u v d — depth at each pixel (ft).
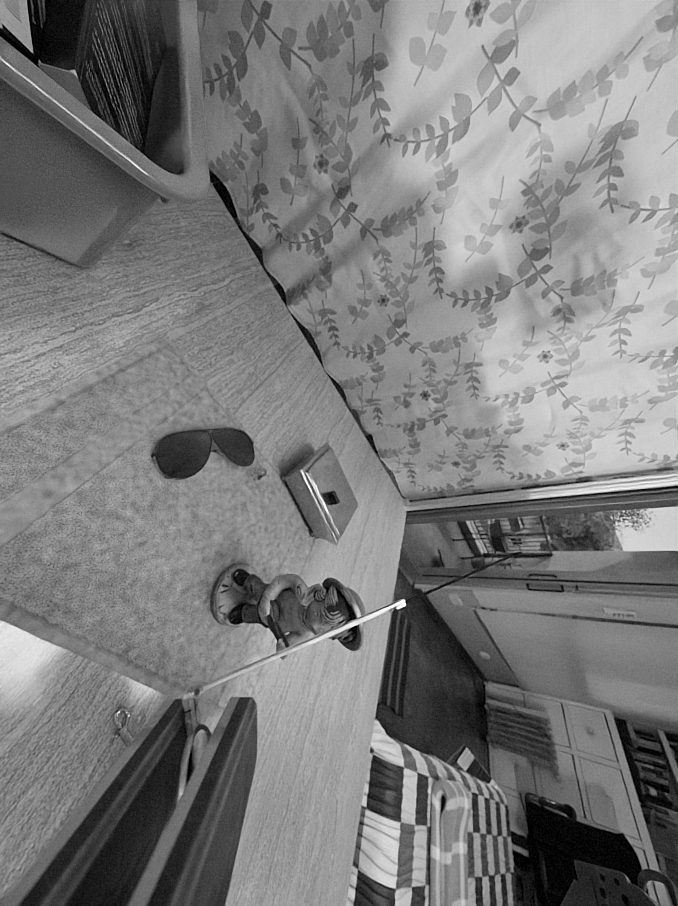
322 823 1.359
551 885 6.716
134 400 1.094
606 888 0.449
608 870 0.458
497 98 1.245
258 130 1.600
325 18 1.265
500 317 1.780
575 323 1.648
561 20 1.072
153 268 1.298
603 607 6.113
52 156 0.690
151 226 1.338
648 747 9.498
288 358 1.970
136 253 1.248
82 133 0.602
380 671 2.016
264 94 1.471
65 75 0.583
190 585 1.107
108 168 0.722
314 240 1.810
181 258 1.435
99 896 0.175
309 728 1.421
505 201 1.445
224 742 0.244
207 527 1.215
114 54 0.695
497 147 1.324
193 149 0.831
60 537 0.844
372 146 1.492
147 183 0.705
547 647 7.837
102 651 0.862
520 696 10.704
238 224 2.728
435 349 2.040
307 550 1.675
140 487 1.044
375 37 1.267
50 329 0.946
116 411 1.036
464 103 1.267
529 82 1.201
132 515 1.004
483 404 2.220
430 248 1.665
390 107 1.371
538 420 2.077
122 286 1.168
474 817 3.867
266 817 1.155
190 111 0.857
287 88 1.456
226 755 0.231
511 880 4.430
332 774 1.472
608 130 1.205
